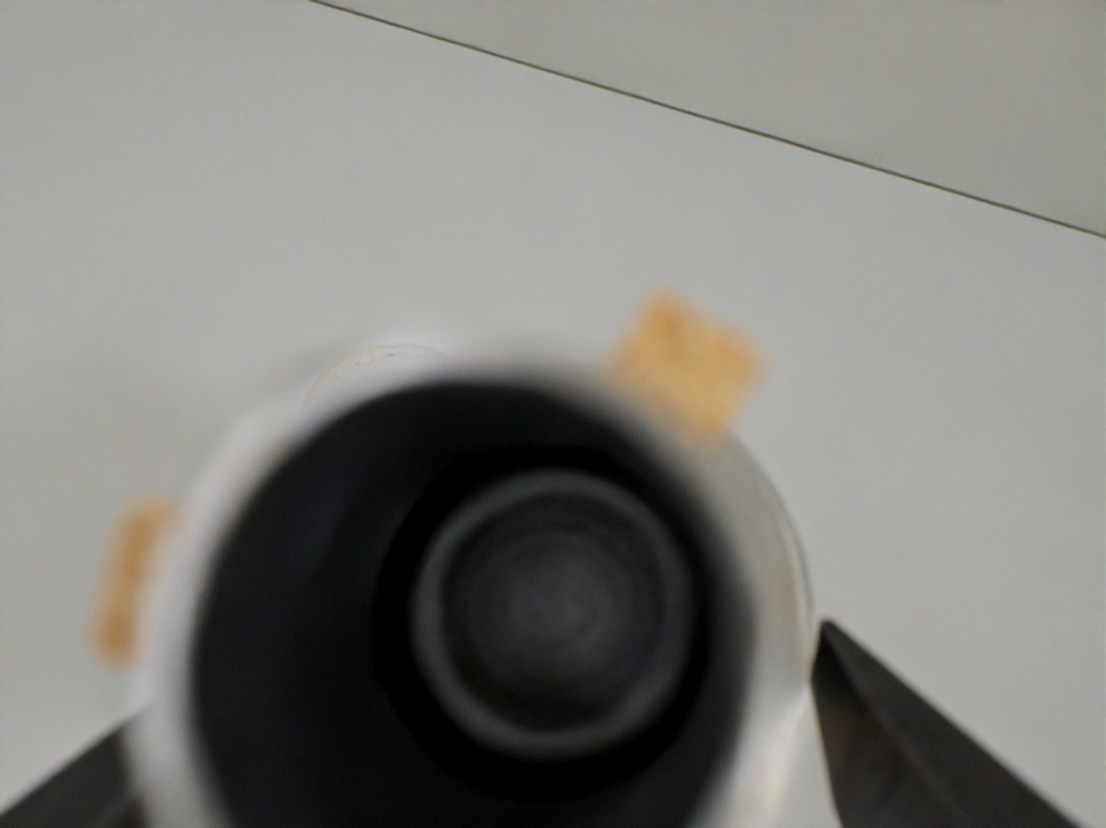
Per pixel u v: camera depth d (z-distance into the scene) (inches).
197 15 17.56
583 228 13.81
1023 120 13.42
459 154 14.93
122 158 14.55
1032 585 10.09
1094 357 12.41
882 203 14.47
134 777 3.04
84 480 10.56
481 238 13.58
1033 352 12.43
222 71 16.30
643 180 14.64
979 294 13.16
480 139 15.22
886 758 3.42
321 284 12.82
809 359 12.20
